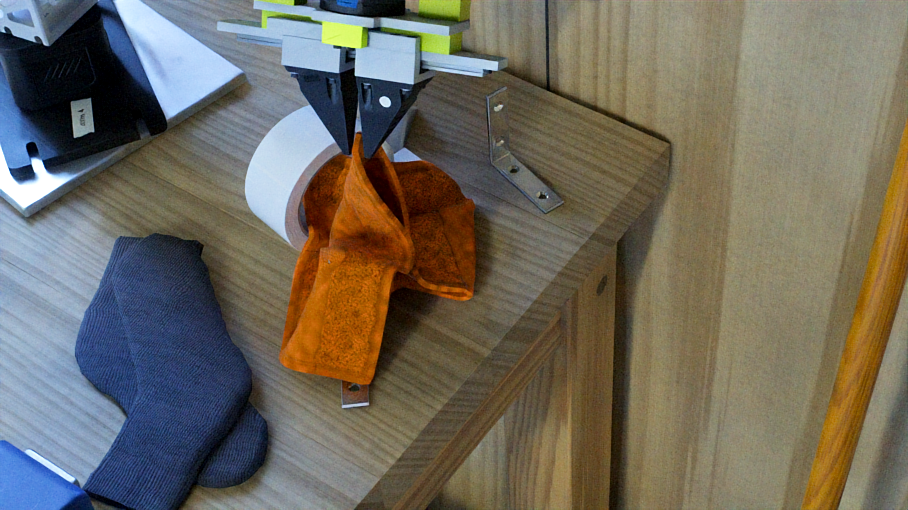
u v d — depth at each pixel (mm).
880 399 1290
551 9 1217
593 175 1193
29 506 879
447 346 1064
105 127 1192
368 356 1028
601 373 1389
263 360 1052
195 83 1248
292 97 1254
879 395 1287
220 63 1267
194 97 1235
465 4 975
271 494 972
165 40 1288
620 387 1508
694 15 1131
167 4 1342
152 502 956
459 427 1066
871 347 938
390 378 1042
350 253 1020
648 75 1201
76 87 1211
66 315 1078
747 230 1250
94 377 1030
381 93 973
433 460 1144
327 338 1023
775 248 1244
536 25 1239
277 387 1035
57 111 1205
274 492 973
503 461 1746
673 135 1228
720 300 1329
